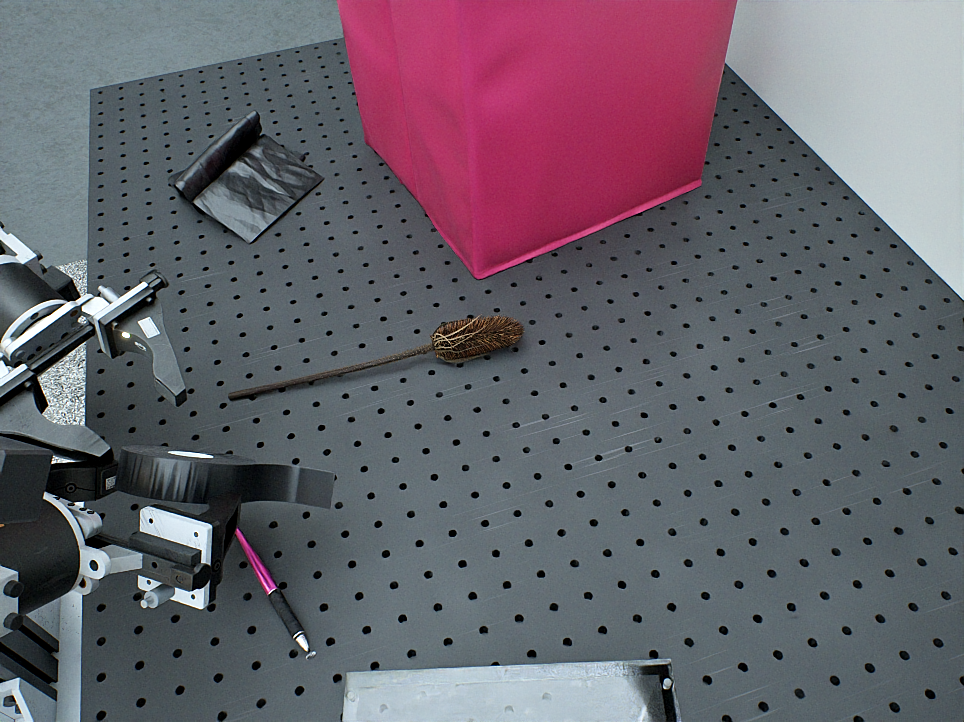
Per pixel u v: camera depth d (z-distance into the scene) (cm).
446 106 63.7
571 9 59.1
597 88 66.0
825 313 70.2
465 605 54.9
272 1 157.3
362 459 63.0
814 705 49.5
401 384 67.6
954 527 56.6
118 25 151.6
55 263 185.0
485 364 68.5
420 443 63.7
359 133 91.7
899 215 75.1
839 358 67.1
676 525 57.8
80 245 183.6
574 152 69.7
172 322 73.8
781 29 84.7
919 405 63.4
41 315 51.8
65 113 160.6
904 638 51.8
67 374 164.0
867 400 64.0
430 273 76.2
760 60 89.8
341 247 79.2
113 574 57.8
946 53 64.9
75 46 151.9
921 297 70.8
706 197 81.6
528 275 75.3
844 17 75.1
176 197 85.9
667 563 56.0
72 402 159.1
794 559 55.7
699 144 77.1
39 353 53.6
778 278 73.2
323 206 83.6
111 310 53.1
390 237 79.8
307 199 84.4
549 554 56.9
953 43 64.0
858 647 51.6
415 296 74.3
